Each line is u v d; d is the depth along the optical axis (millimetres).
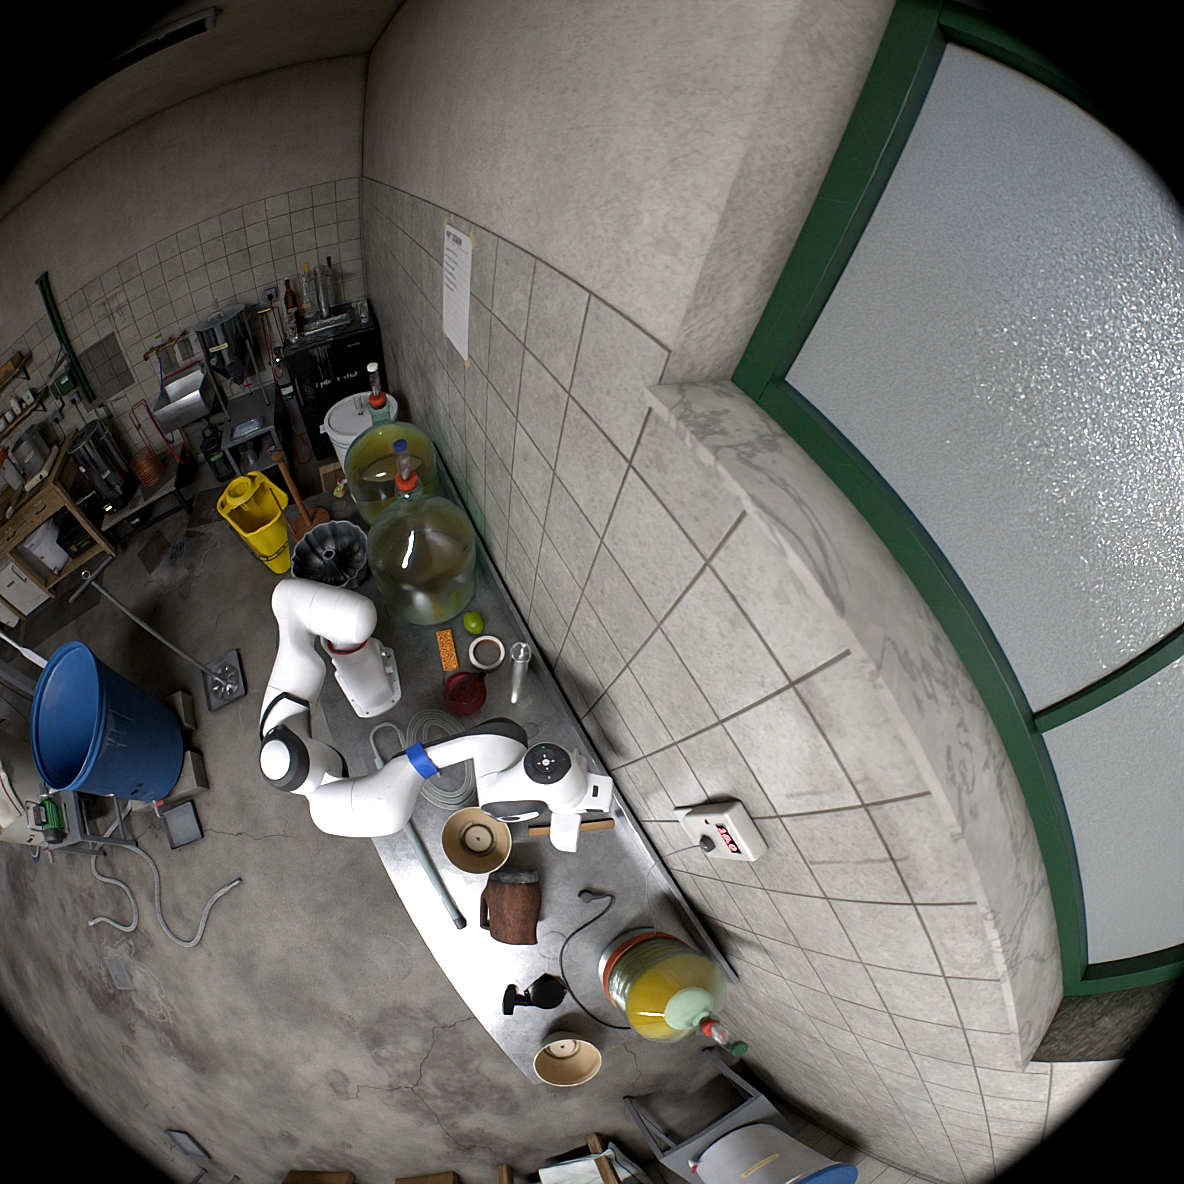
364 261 1900
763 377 373
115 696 871
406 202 825
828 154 170
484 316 655
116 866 867
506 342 618
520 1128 765
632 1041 1143
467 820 887
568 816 699
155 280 1021
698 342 340
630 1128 809
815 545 297
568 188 332
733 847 484
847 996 358
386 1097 739
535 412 624
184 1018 562
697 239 252
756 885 526
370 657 946
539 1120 812
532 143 329
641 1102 922
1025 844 185
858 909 328
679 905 820
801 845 404
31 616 1192
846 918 348
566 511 659
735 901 610
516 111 309
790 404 359
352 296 2070
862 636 260
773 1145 380
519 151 356
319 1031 872
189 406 1611
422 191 698
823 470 358
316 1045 816
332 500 1294
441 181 587
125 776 845
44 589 1239
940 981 201
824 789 351
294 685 642
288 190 1179
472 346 761
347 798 554
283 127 790
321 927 1187
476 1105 823
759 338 353
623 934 814
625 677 690
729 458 328
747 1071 1028
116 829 978
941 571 277
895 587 297
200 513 2048
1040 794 193
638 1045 1131
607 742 903
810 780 367
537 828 907
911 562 303
